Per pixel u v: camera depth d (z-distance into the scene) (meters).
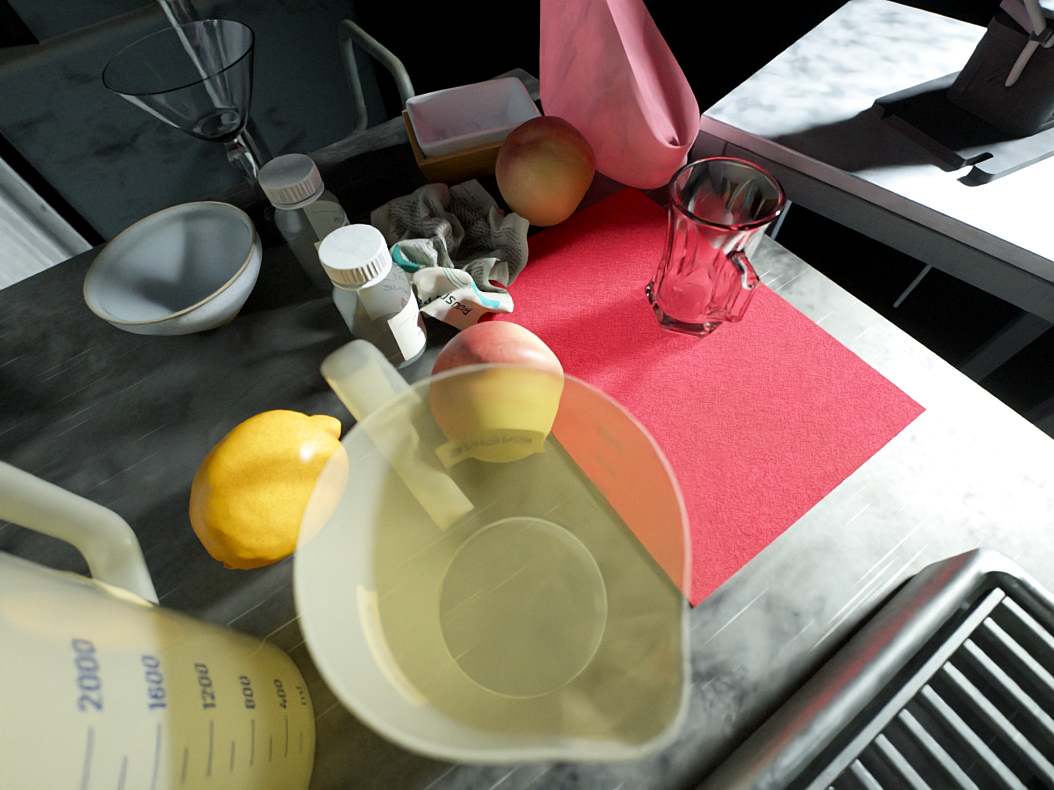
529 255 0.411
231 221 0.388
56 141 0.884
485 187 0.466
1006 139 0.409
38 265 0.765
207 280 0.405
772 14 2.487
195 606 0.286
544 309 0.381
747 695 0.248
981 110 0.422
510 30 2.544
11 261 0.727
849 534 0.285
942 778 0.222
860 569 0.275
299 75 1.038
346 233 0.295
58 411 0.363
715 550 0.282
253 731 0.193
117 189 0.993
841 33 0.534
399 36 2.587
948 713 0.205
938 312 1.461
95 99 0.875
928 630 0.218
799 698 0.232
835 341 0.350
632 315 0.373
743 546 0.282
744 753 0.221
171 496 0.322
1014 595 0.230
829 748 0.231
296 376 0.366
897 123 0.435
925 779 0.223
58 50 0.806
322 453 0.271
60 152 0.898
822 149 0.429
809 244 1.632
